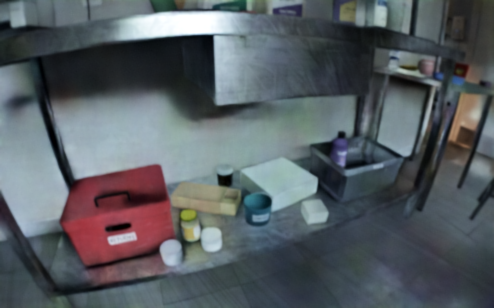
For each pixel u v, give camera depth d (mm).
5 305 675
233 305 813
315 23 514
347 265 957
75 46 369
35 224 1030
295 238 862
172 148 1165
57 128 919
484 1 1574
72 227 626
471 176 1569
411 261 933
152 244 770
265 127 1300
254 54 506
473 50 1830
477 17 1684
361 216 973
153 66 975
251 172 1131
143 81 986
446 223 1127
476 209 1095
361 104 1400
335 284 876
